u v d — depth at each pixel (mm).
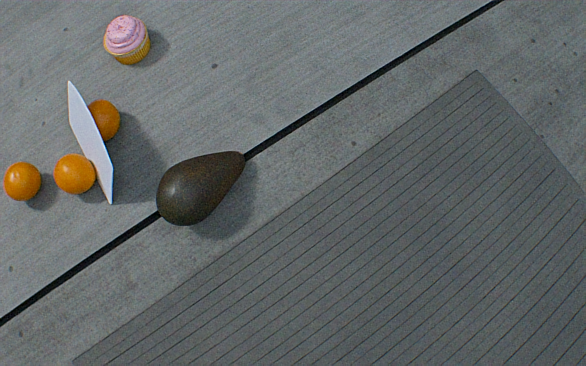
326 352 425
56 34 575
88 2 593
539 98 530
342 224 471
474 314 435
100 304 447
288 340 430
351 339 430
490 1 585
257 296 446
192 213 429
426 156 496
